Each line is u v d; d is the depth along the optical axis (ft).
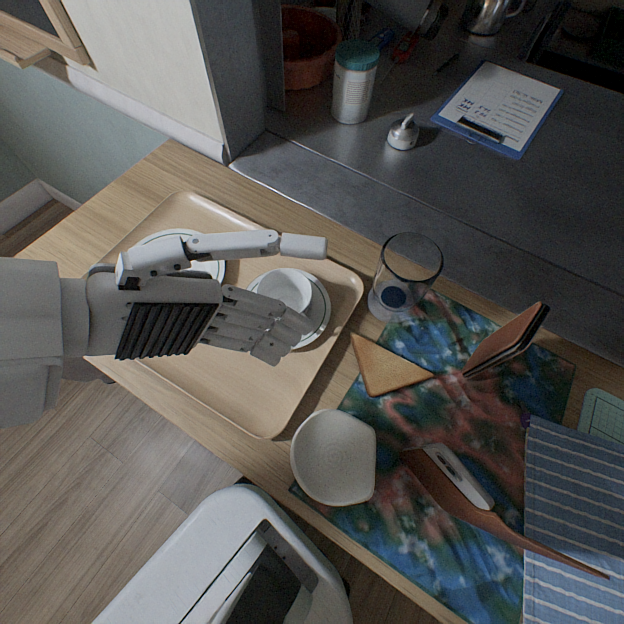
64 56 2.419
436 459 1.144
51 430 4.228
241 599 1.978
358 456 1.443
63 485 3.968
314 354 1.678
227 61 1.825
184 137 2.283
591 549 1.367
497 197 2.256
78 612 3.477
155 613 2.563
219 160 2.268
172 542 2.762
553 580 1.317
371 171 2.312
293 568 3.139
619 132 2.622
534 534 1.379
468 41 3.141
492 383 1.670
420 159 2.391
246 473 1.442
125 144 2.956
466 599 1.283
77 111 2.967
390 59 2.953
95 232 1.974
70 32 2.106
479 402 1.624
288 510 3.954
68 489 3.952
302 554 2.764
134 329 0.730
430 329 1.788
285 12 2.807
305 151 2.365
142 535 3.783
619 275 2.009
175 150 2.316
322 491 1.355
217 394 1.571
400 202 2.188
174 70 1.920
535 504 1.428
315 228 2.064
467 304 1.872
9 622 3.417
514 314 1.857
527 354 1.749
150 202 2.097
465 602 1.279
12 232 5.544
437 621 3.571
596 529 1.399
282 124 2.493
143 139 2.717
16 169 5.285
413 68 2.906
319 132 2.472
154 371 1.556
